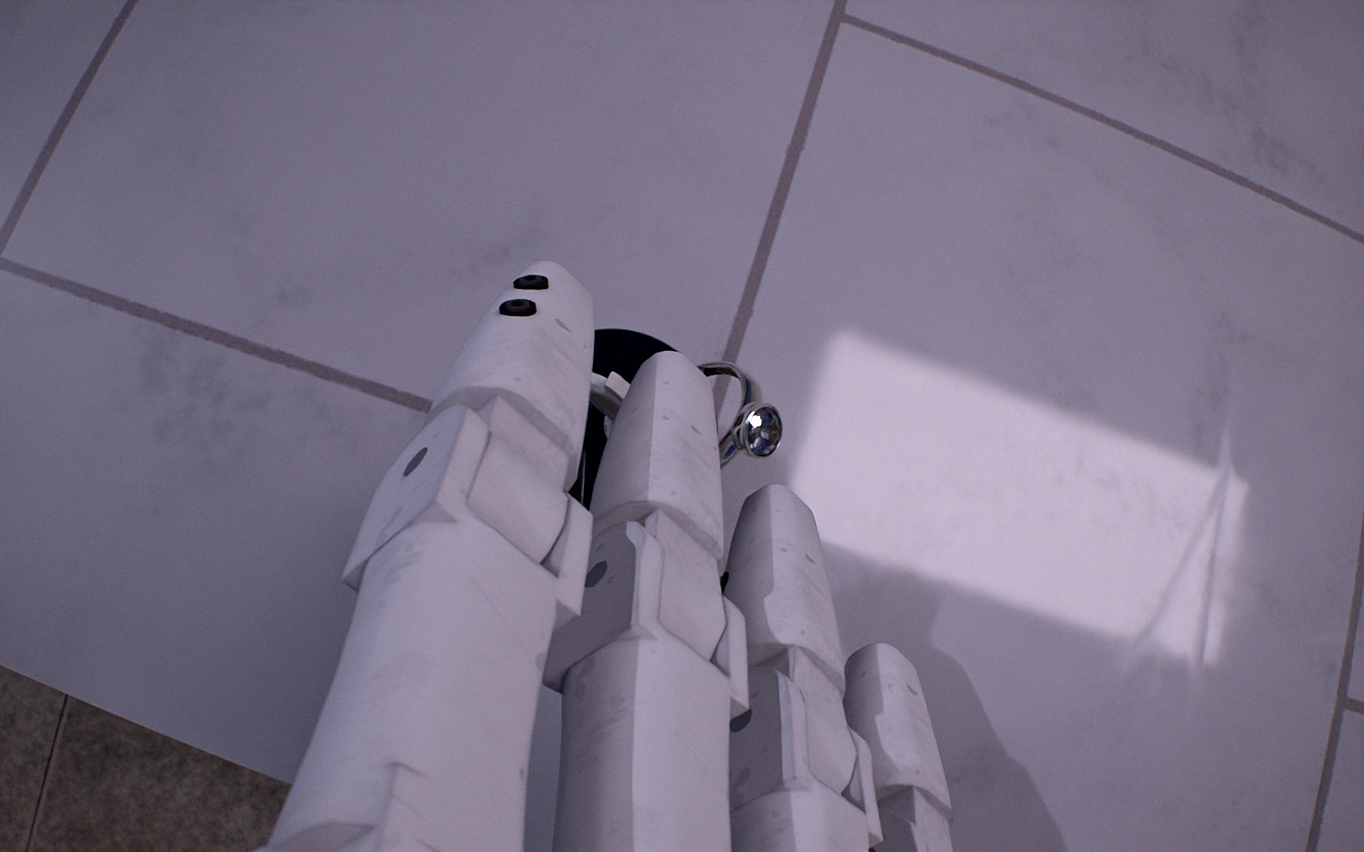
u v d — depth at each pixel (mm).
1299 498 185
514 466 76
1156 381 186
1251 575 180
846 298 182
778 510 117
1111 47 202
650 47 189
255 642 158
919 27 197
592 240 179
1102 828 167
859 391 178
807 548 114
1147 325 188
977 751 168
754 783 86
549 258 177
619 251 179
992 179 191
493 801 53
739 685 85
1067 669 172
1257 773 172
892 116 191
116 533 159
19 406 161
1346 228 200
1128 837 167
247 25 181
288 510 163
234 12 181
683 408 109
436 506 66
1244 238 196
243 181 174
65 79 175
